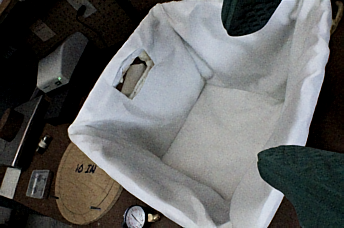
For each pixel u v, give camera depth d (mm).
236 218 122
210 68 378
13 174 785
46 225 1851
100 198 443
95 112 275
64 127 710
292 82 204
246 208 122
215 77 391
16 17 711
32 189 636
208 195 212
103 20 705
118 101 297
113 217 414
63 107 669
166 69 356
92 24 727
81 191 487
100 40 799
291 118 131
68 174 548
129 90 474
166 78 359
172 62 356
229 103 383
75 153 576
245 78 334
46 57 706
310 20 173
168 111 380
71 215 466
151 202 155
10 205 1051
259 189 130
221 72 338
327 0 152
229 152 338
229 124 365
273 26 216
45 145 704
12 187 738
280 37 225
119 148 245
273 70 284
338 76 301
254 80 334
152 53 323
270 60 272
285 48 238
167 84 363
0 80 1049
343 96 283
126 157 242
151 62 332
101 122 290
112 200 423
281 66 262
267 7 60
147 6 633
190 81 386
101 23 719
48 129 780
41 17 709
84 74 725
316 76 131
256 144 320
